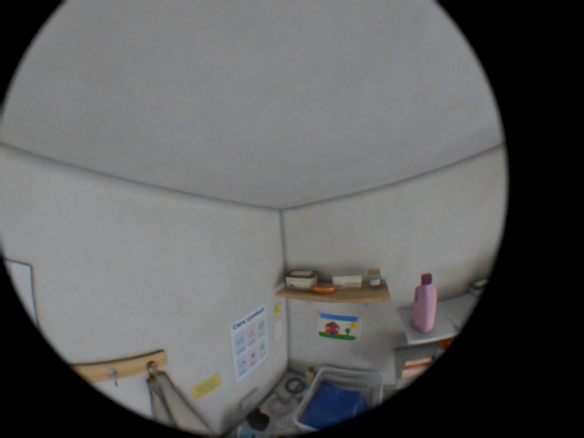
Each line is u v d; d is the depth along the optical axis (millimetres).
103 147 214
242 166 354
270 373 501
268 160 332
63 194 221
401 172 467
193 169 351
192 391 217
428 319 190
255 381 410
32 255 108
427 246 417
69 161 227
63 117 117
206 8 69
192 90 147
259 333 583
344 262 713
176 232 478
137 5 50
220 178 421
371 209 691
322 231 860
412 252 468
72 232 220
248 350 488
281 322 746
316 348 592
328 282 734
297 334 715
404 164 382
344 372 392
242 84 148
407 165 392
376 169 418
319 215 901
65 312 121
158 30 77
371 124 206
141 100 144
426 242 427
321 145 277
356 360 399
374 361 328
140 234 379
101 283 237
